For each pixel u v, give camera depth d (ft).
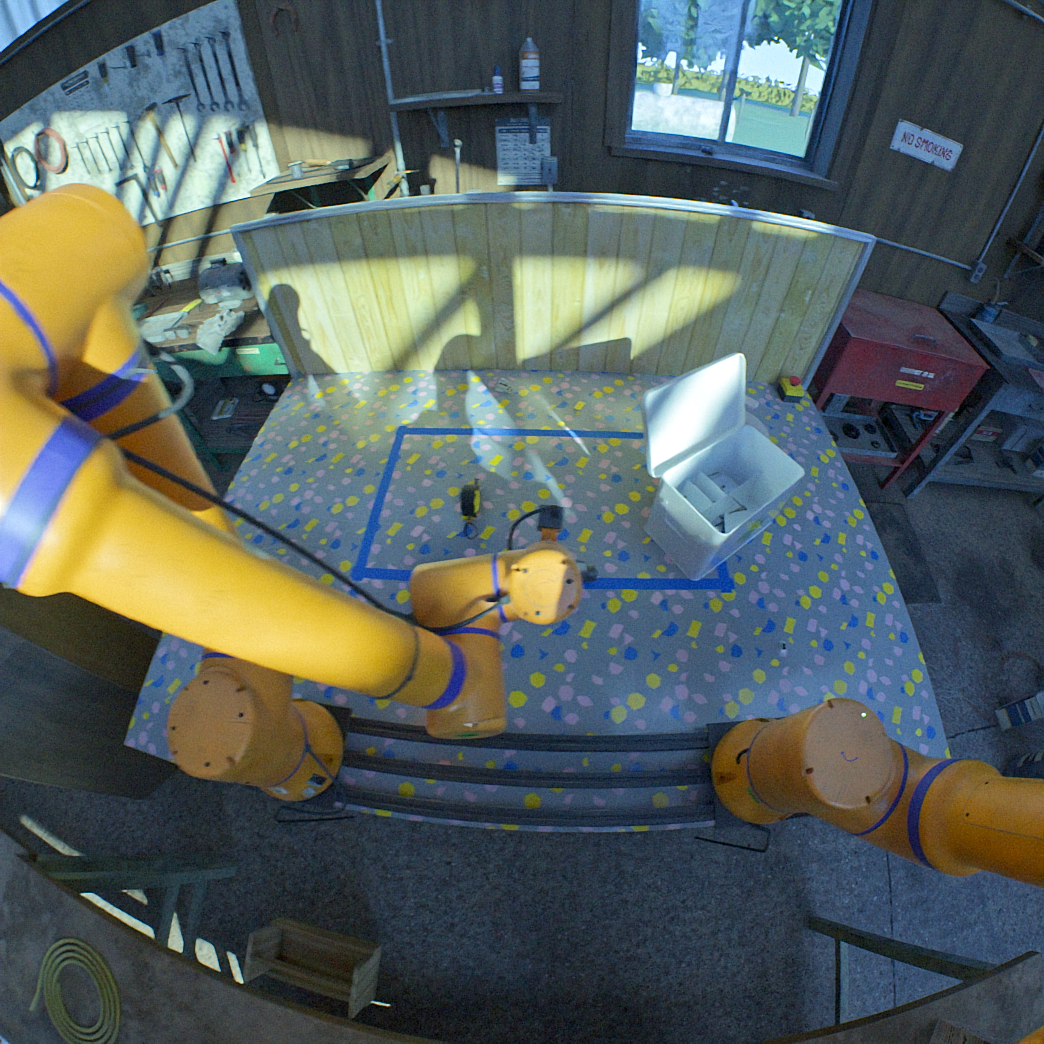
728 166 4.621
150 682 2.619
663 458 3.123
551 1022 2.741
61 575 0.565
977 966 1.276
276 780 1.858
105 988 1.082
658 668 2.794
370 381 4.733
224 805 3.974
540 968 3.114
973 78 2.850
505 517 3.575
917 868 3.251
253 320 4.932
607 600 3.116
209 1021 1.141
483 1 3.381
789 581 3.151
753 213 3.156
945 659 4.832
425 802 2.208
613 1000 2.867
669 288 3.896
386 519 3.573
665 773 2.291
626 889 3.607
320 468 3.938
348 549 3.395
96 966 1.159
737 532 2.836
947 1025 0.916
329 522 3.557
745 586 3.144
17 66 2.760
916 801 1.263
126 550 0.670
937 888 3.037
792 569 3.215
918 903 2.989
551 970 3.098
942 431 6.789
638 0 3.495
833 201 4.739
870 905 3.117
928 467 6.109
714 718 2.563
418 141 4.786
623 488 3.744
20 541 0.488
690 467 3.236
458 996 2.910
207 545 0.838
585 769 2.411
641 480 3.796
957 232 4.517
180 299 5.699
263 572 0.957
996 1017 0.860
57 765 2.669
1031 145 3.135
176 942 2.855
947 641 4.994
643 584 3.186
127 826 3.590
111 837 3.456
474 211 3.402
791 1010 2.552
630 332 4.330
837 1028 1.140
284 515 3.605
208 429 6.949
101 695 2.935
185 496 1.223
